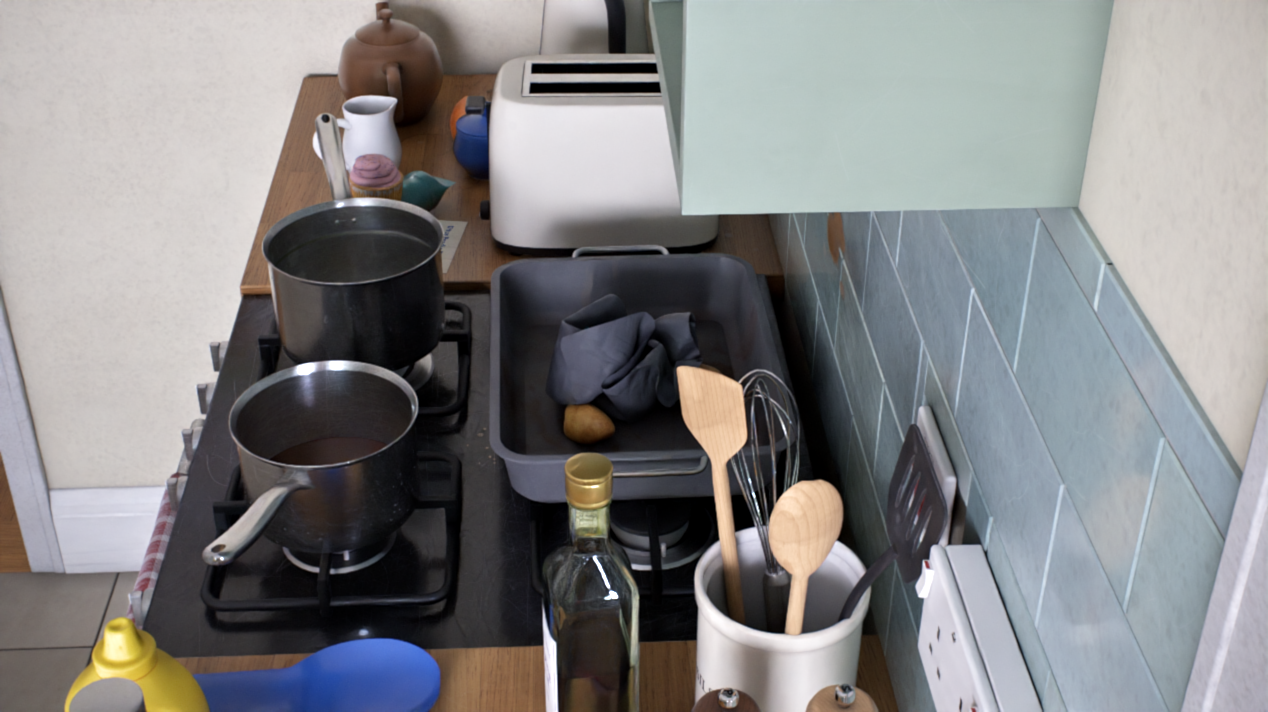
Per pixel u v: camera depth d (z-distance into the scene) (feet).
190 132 7.775
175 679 3.535
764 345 5.017
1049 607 2.809
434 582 4.587
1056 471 2.755
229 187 7.944
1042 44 2.486
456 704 4.136
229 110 7.725
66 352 8.405
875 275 4.264
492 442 4.564
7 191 7.892
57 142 7.767
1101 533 2.527
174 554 4.686
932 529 3.254
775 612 3.919
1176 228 2.230
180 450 8.779
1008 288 3.016
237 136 7.800
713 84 2.492
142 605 4.702
